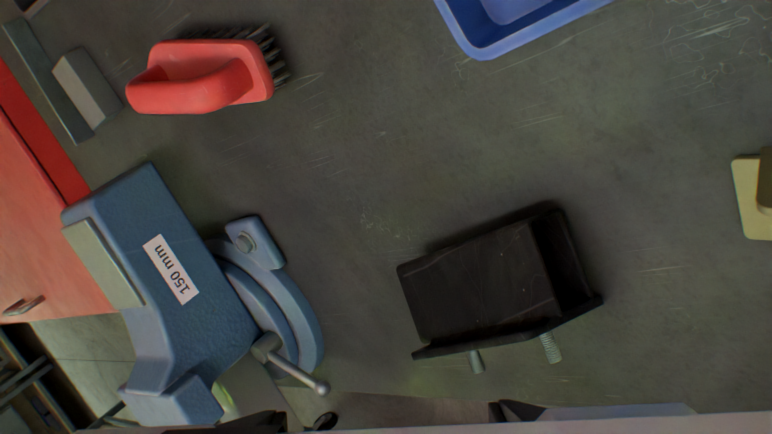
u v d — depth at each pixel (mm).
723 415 82
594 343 563
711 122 412
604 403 592
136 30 736
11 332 6330
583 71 446
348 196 661
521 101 486
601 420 82
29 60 877
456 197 574
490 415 144
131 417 5322
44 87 887
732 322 474
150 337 783
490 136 519
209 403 748
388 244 661
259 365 836
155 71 665
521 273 506
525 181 521
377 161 610
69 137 977
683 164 437
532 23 422
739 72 388
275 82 608
